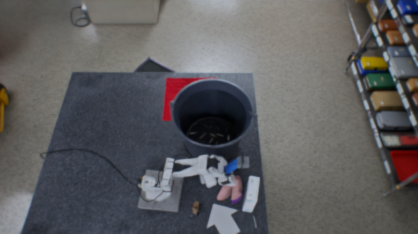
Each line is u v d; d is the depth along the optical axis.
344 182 2.234
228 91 1.221
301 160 2.326
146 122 1.368
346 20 3.199
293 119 2.527
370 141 2.420
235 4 3.325
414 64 2.043
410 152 2.144
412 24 1.959
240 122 1.264
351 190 2.201
